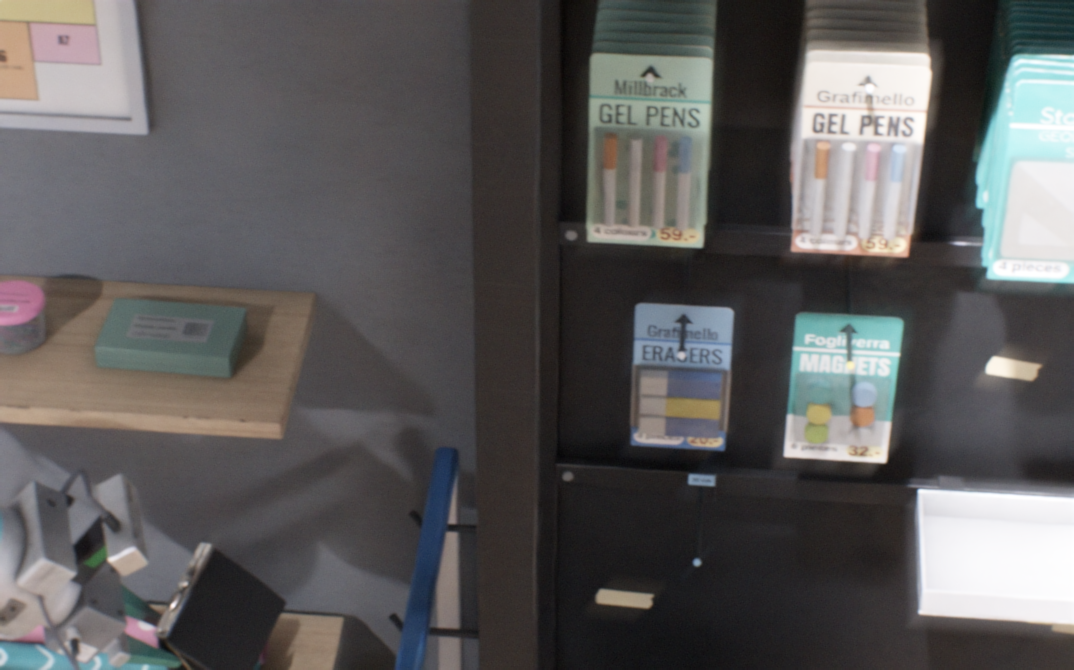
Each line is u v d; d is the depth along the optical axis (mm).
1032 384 2240
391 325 2404
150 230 2359
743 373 2262
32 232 2374
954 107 2067
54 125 2279
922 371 2242
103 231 2365
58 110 2276
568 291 2222
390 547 2587
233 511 2575
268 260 2369
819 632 2455
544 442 2315
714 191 2141
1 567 2009
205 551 2188
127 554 2023
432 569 2267
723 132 2103
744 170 2125
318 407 2477
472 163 1854
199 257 2374
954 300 2190
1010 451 2290
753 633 2464
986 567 2251
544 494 2355
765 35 2041
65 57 2239
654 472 2307
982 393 2251
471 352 2416
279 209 2330
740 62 2059
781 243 2133
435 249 2343
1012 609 2196
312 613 2657
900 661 2470
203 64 2238
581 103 2098
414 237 2336
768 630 2460
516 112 1822
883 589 2412
